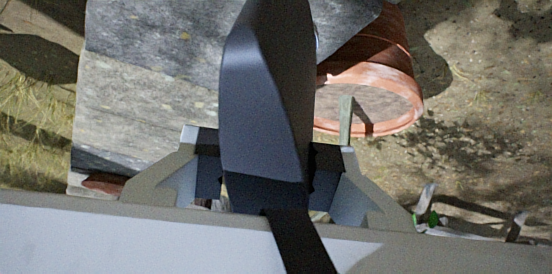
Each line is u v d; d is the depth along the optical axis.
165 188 0.118
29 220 0.093
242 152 0.121
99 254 0.089
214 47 0.890
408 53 1.686
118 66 1.032
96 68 1.055
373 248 0.103
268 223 0.104
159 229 0.097
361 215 0.135
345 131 1.711
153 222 0.098
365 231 0.108
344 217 0.142
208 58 0.937
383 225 0.121
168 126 1.380
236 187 0.128
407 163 3.645
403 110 1.798
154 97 1.175
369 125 1.979
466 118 2.701
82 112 1.365
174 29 0.847
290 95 0.122
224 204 5.868
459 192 4.250
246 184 0.127
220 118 0.116
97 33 0.900
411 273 0.099
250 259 0.095
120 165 1.956
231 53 0.106
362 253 0.101
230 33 0.107
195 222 0.100
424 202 4.142
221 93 0.112
